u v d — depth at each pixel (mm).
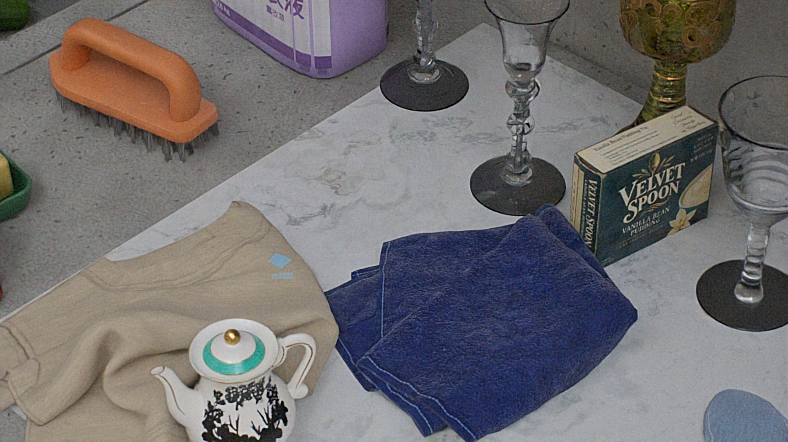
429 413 1089
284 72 1410
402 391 1100
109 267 1216
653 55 1208
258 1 1394
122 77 1345
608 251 1211
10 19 1947
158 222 1264
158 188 1296
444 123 1354
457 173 1306
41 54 1435
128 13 1479
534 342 1121
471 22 1464
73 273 1223
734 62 1309
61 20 1471
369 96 1382
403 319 1139
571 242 1199
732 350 1158
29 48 1439
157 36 1451
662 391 1129
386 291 1177
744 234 1249
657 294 1201
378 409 1119
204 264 1210
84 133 1349
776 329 1173
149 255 1234
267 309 1155
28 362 1134
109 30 1311
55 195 1290
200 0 1493
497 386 1098
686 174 1214
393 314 1160
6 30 1972
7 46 1442
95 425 1106
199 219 1267
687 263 1225
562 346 1119
